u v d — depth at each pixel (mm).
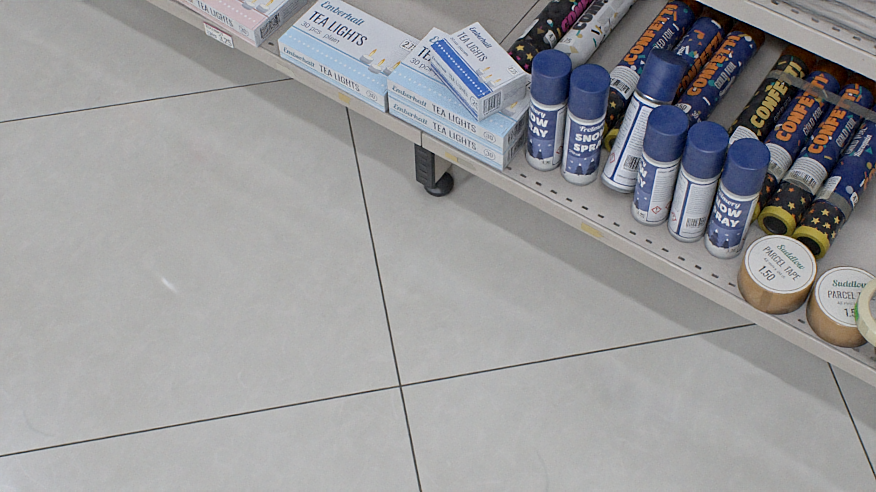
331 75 1896
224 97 2125
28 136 2082
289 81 2144
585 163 1761
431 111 1813
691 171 1626
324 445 1765
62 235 1970
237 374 1829
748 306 1688
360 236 1963
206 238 1964
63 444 1771
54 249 1955
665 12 1926
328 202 2001
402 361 1839
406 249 1949
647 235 1753
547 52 1684
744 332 1860
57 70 2163
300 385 1818
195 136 2079
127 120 2099
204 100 2122
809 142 1790
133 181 2028
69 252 1952
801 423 1777
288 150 2060
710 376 1820
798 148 1789
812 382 1813
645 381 1816
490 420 1784
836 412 1786
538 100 1701
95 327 1876
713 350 1844
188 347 1855
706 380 1816
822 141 1779
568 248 1947
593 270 1924
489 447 1761
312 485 1731
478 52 1777
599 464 1745
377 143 2067
